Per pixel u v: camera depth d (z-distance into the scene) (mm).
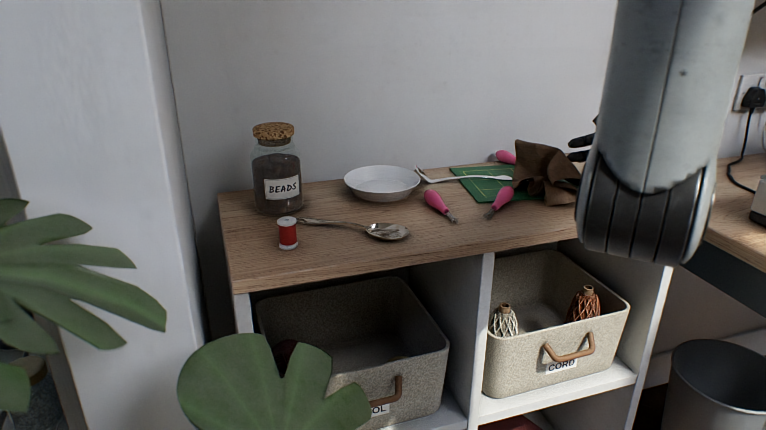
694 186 426
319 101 1032
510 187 972
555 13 1112
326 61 1007
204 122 982
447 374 1077
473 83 1116
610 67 436
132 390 661
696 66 389
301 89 1013
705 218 435
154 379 664
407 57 1052
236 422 468
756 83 1345
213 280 1109
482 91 1130
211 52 940
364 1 985
